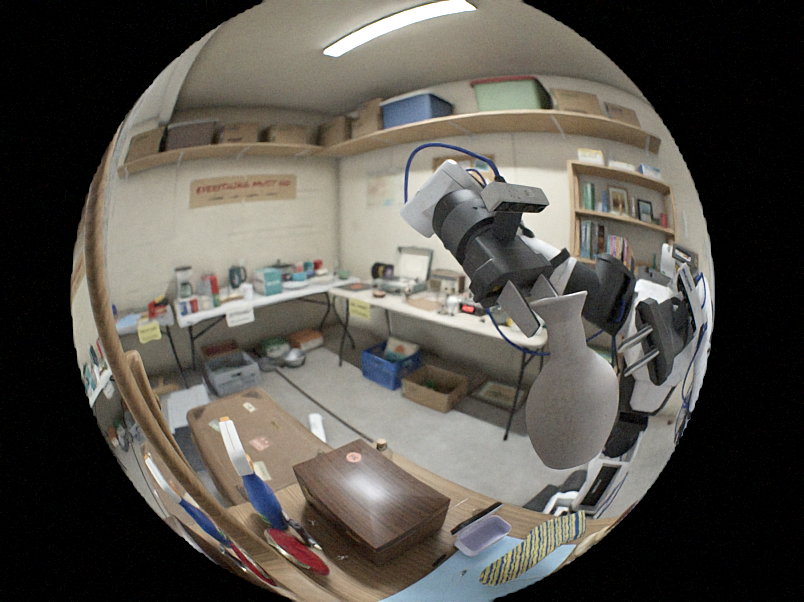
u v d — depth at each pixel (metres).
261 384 2.327
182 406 1.245
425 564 0.276
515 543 0.282
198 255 2.381
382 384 2.419
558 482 1.147
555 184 1.827
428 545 0.324
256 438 0.790
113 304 1.551
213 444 0.703
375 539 0.263
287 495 0.430
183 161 1.970
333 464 0.417
